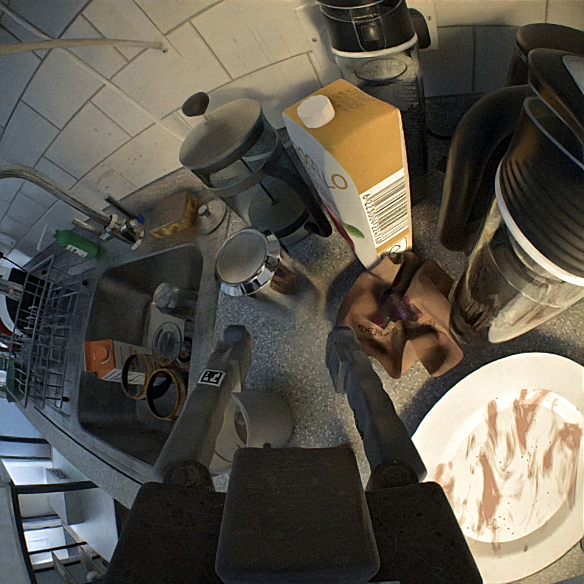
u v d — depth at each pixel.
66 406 0.488
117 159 0.398
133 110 0.306
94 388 0.511
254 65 0.260
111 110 0.297
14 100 0.215
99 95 0.266
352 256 0.321
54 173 0.399
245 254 0.232
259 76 0.276
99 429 0.457
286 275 0.228
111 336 0.579
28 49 0.086
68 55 0.155
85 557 1.090
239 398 0.217
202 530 0.053
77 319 0.563
